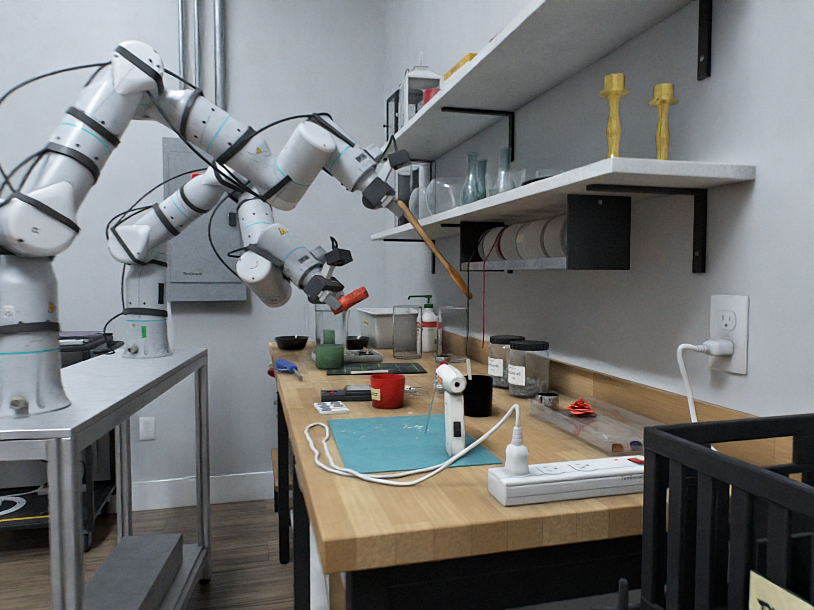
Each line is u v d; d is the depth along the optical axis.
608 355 1.178
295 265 1.601
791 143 0.775
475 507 0.679
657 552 0.581
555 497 0.694
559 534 0.665
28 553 2.435
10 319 1.131
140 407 1.428
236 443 2.987
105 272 2.797
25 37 2.667
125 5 2.762
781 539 0.432
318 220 3.036
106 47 2.751
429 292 2.351
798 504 0.416
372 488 0.740
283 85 2.959
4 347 1.132
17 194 1.070
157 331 1.950
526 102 1.492
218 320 2.936
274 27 2.935
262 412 3.012
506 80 1.323
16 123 2.674
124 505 2.141
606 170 0.783
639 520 0.691
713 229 0.907
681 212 0.974
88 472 2.384
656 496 0.567
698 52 0.921
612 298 1.162
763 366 0.822
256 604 2.060
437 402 1.237
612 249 1.001
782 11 0.786
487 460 0.845
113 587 1.697
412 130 1.783
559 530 0.665
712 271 0.910
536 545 0.658
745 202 0.848
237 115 2.911
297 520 1.475
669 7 0.961
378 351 2.056
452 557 0.634
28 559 2.384
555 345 1.382
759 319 0.827
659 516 0.580
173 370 1.717
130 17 2.770
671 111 0.994
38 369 1.160
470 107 1.537
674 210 0.990
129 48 1.223
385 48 3.050
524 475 0.696
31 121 2.689
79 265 2.767
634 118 1.090
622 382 1.108
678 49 0.976
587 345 1.251
